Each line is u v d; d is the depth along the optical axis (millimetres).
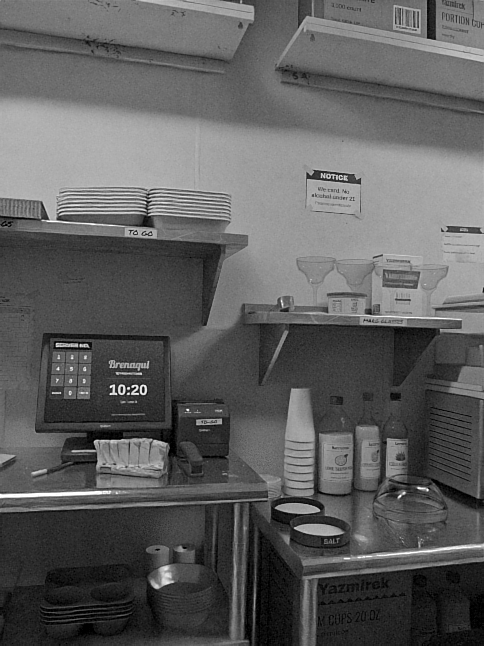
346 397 1811
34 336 1575
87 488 1146
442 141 1928
